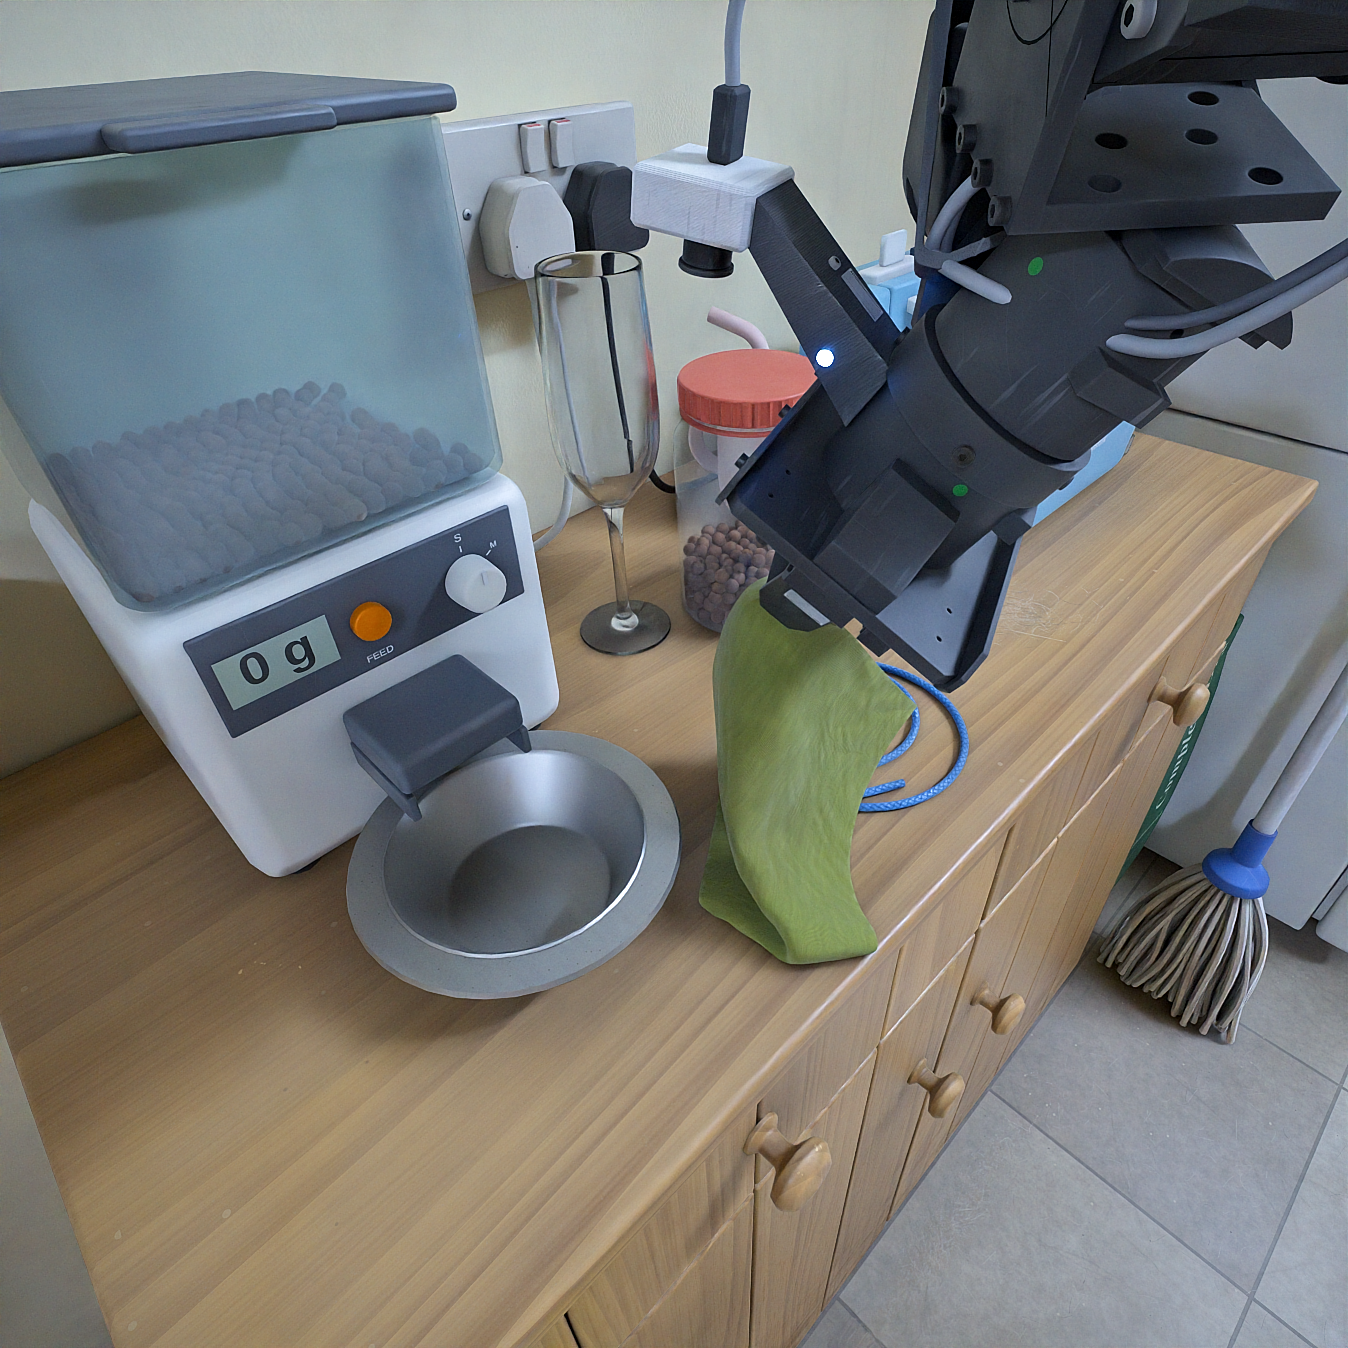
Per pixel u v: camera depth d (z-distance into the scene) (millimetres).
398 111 274
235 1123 307
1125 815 799
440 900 374
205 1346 257
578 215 512
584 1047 325
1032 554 590
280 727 340
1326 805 1054
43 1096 317
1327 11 111
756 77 621
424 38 456
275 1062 325
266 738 338
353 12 428
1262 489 652
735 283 697
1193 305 188
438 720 349
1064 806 562
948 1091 575
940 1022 588
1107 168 178
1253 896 986
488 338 561
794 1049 326
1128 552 588
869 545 230
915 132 253
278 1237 279
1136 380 200
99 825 422
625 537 627
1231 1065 1061
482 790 399
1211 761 1138
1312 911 1136
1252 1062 1063
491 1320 259
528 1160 294
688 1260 396
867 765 394
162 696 308
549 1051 325
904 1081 590
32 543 431
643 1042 326
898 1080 572
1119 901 1253
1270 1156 979
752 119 635
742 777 341
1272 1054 1070
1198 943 1034
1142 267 180
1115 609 536
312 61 425
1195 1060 1068
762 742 337
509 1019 335
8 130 215
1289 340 192
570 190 513
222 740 326
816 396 283
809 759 360
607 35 527
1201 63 153
